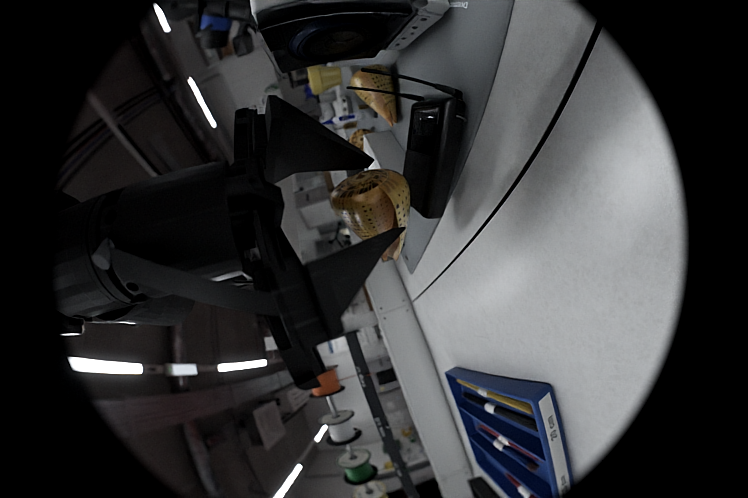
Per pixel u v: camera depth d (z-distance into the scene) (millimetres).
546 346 86
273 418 1855
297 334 55
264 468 1337
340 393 4009
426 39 99
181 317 91
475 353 199
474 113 104
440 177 135
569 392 55
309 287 63
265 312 61
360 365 384
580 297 60
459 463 231
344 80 409
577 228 60
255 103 3171
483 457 153
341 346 4688
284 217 666
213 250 53
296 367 65
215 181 52
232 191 54
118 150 822
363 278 74
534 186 83
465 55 79
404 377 386
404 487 195
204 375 1632
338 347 4675
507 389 109
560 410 58
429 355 412
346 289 65
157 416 470
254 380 2112
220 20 106
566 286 71
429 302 341
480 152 119
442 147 122
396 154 247
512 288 123
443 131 116
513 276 121
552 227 77
